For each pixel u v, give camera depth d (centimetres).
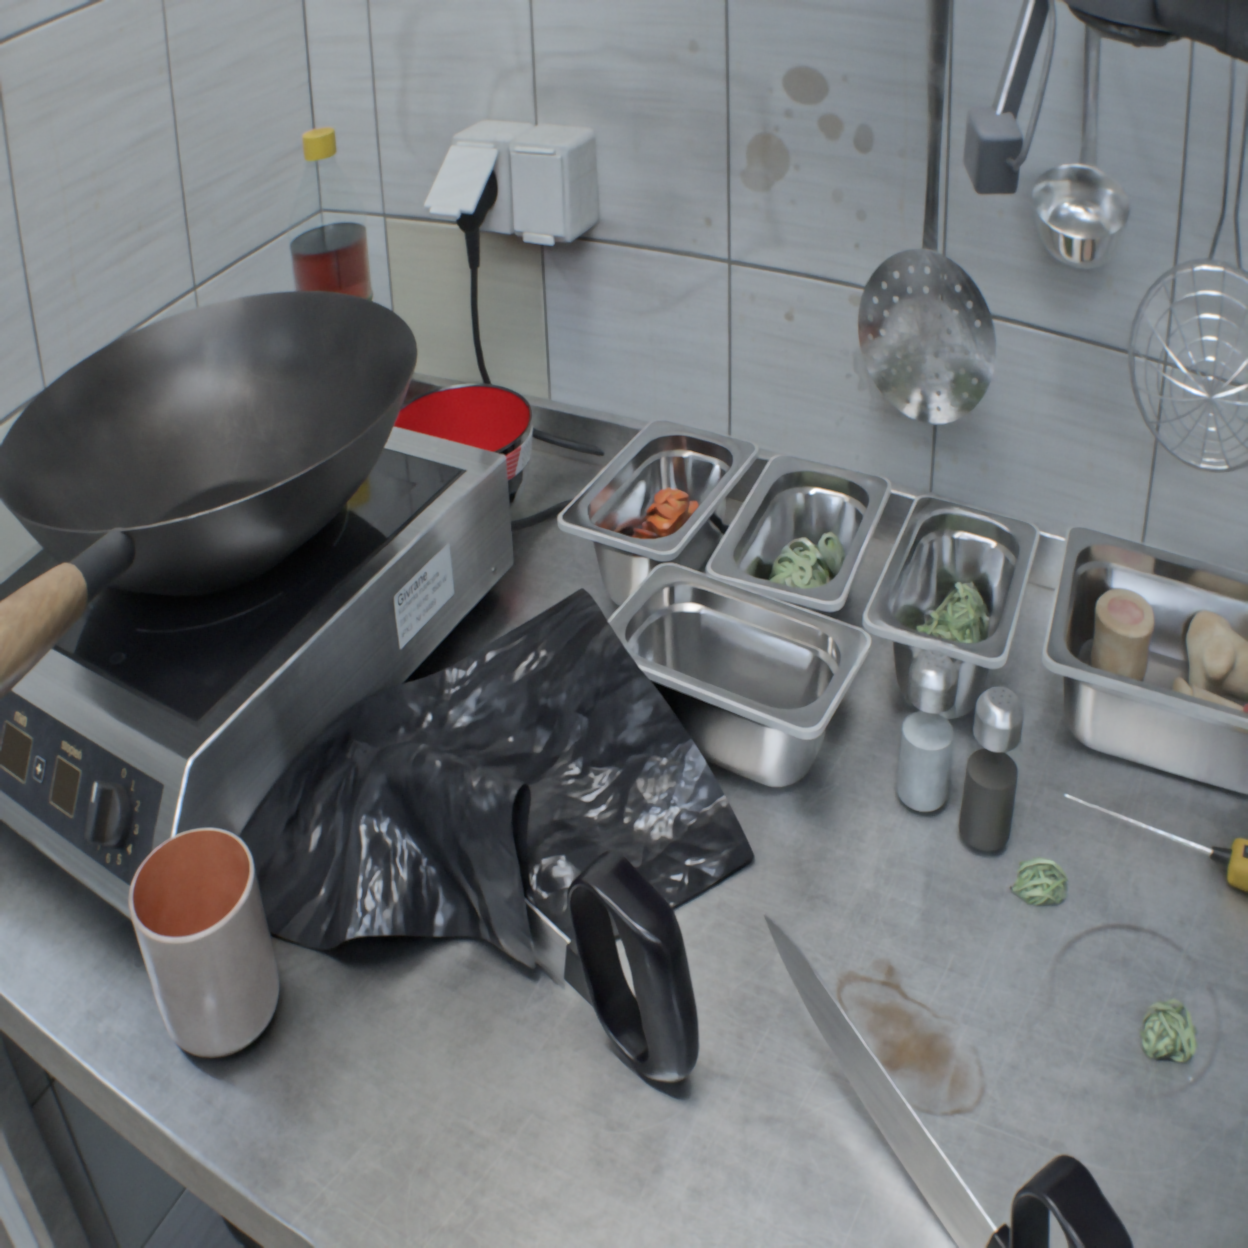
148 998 70.4
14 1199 103.9
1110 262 88.1
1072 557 89.6
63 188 92.2
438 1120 64.2
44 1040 68.3
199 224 108.6
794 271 102.4
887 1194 59.4
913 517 94.5
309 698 79.6
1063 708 87.6
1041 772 82.5
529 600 100.9
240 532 73.3
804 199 99.2
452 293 121.0
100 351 92.8
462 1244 58.5
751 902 75.3
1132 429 92.7
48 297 93.4
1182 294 86.0
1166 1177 57.9
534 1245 58.4
